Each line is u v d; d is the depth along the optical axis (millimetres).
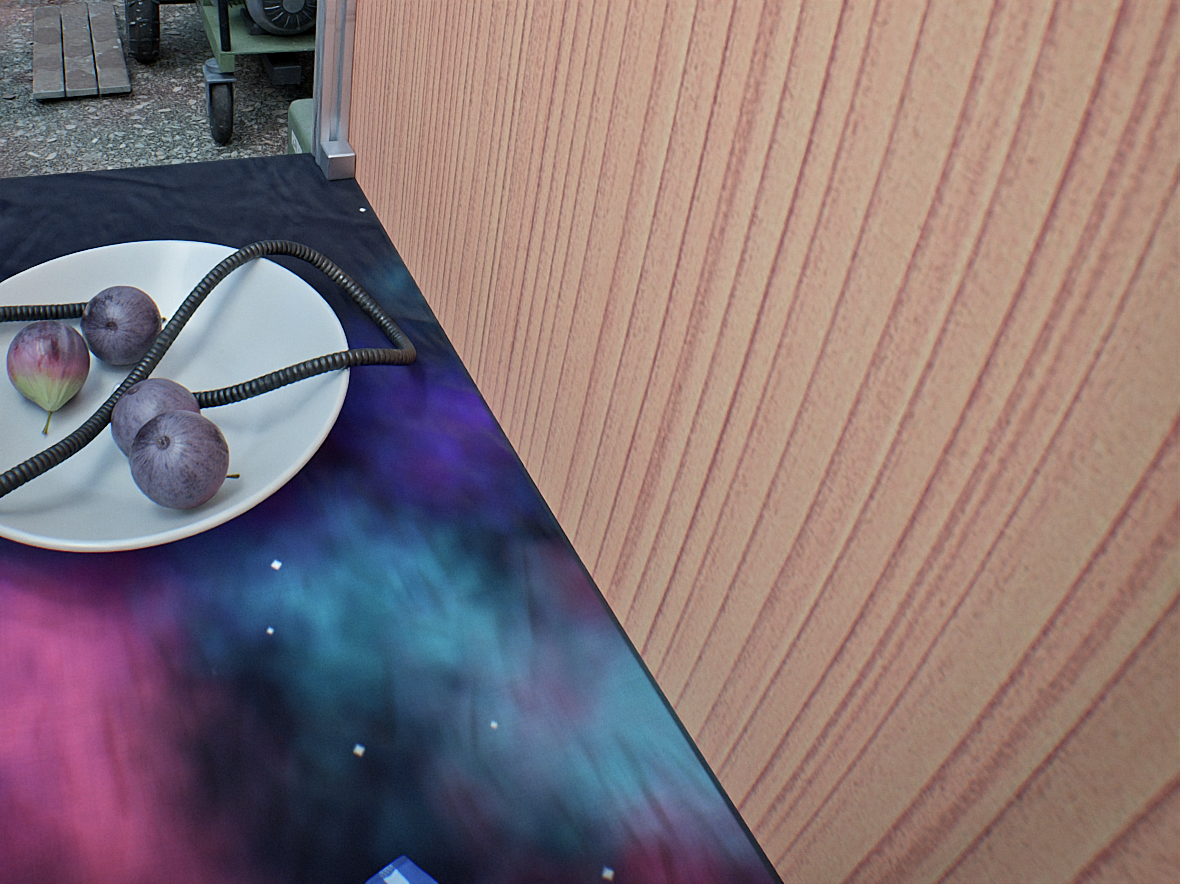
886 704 283
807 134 318
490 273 592
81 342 544
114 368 586
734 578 368
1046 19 224
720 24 359
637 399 436
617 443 456
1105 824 203
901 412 281
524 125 531
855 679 298
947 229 261
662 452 417
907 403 278
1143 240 200
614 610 466
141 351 570
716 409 377
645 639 437
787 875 329
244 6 2774
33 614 423
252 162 883
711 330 378
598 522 479
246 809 349
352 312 690
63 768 352
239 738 381
